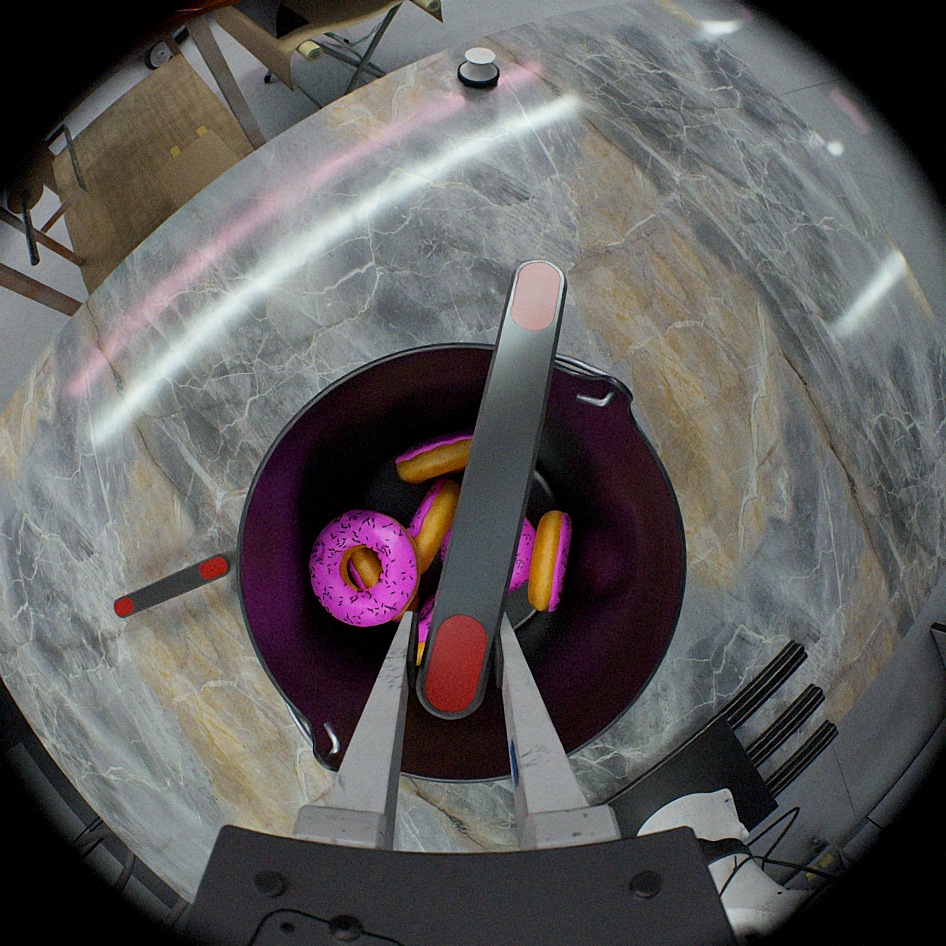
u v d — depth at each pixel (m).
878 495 0.595
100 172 0.893
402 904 0.059
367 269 0.556
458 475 0.556
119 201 0.899
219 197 0.545
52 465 0.529
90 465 0.534
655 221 0.576
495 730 0.395
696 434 0.576
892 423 0.598
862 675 0.594
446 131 0.562
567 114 0.571
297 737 0.548
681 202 0.579
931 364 0.608
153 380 0.541
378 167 0.557
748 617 0.579
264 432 0.549
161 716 0.536
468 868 0.068
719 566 0.577
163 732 0.536
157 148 0.905
